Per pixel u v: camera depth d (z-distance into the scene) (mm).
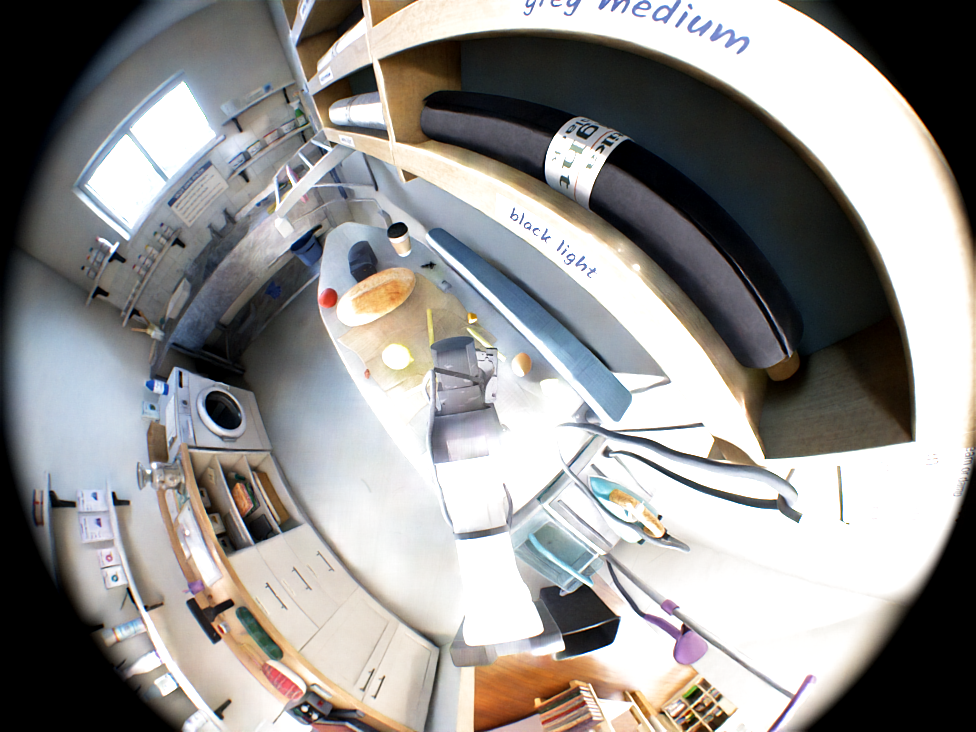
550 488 480
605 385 375
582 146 108
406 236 573
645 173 94
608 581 681
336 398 1335
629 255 154
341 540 971
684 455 137
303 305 1589
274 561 461
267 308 1352
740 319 89
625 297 142
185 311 565
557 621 571
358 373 511
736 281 82
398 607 800
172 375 457
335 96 267
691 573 374
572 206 172
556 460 459
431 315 563
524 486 437
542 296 463
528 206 153
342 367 1415
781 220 55
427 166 201
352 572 877
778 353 69
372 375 510
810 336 64
